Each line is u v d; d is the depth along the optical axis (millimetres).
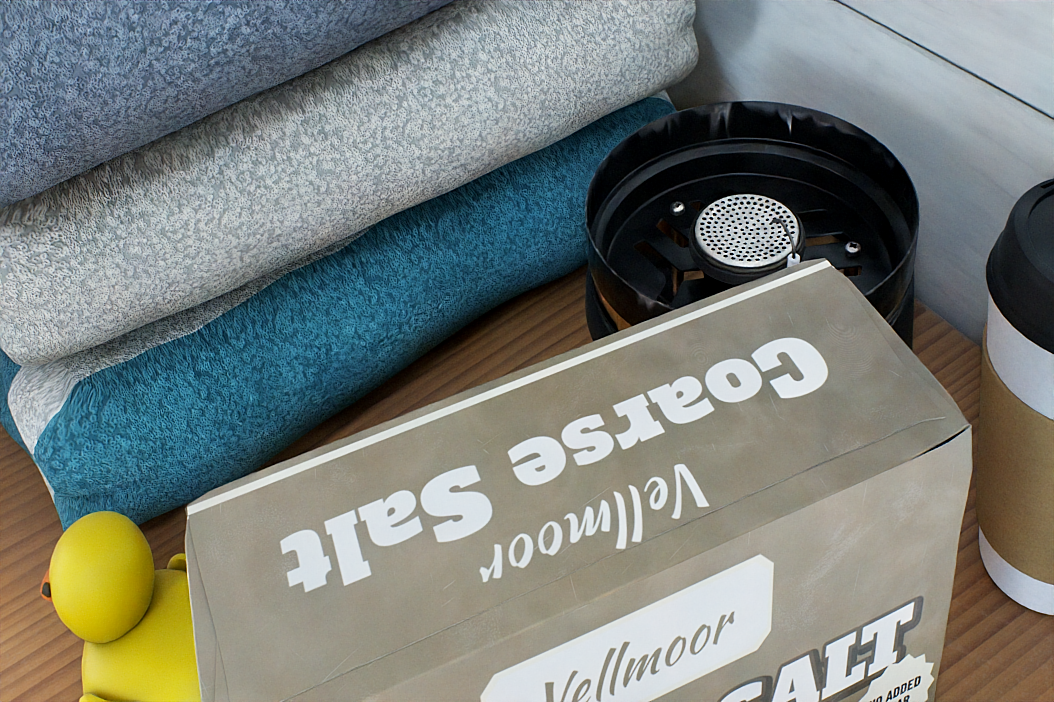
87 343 399
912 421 262
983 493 367
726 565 246
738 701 270
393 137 423
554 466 263
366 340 446
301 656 232
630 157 453
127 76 353
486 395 283
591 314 418
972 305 470
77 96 346
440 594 240
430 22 444
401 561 248
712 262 405
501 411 278
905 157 480
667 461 261
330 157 413
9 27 341
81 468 402
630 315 386
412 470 267
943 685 357
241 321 433
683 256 433
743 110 460
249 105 416
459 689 232
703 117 462
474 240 472
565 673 242
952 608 377
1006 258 328
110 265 388
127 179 395
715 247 410
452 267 465
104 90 350
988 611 375
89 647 362
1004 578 372
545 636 235
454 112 432
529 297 519
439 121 430
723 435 265
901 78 468
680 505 251
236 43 371
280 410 432
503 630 232
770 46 539
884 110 483
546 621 233
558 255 492
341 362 442
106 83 350
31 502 457
